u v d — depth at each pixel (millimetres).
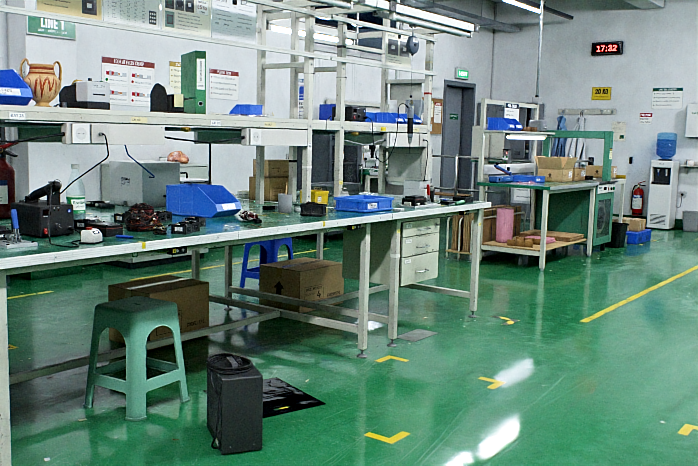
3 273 2581
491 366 4202
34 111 3078
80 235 3113
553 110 12225
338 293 5638
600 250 8756
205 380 3845
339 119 4644
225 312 5308
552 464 2951
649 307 5808
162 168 4353
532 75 12390
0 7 2905
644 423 3406
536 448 3100
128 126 3437
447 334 4862
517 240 7529
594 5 11701
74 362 3549
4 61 6199
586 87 11876
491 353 4457
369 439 3150
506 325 5136
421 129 5377
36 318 5010
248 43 3945
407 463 2927
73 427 3199
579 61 11909
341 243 8831
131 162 4298
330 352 4395
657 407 3616
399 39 5036
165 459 2909
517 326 5116
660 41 11168
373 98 10237
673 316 5526
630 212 11625
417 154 5551
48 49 6199
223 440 2949
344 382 3868
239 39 3908
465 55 12068
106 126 3336
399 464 2917
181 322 4505
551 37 12148
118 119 3396
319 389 3752
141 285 4498
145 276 6543
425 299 5895
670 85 11134
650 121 11339
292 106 4861
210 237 3233
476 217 5254
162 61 7441
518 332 4957
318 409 3479
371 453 3011
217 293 5926
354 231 4731
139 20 3418
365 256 4236
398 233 4474
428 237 4749
